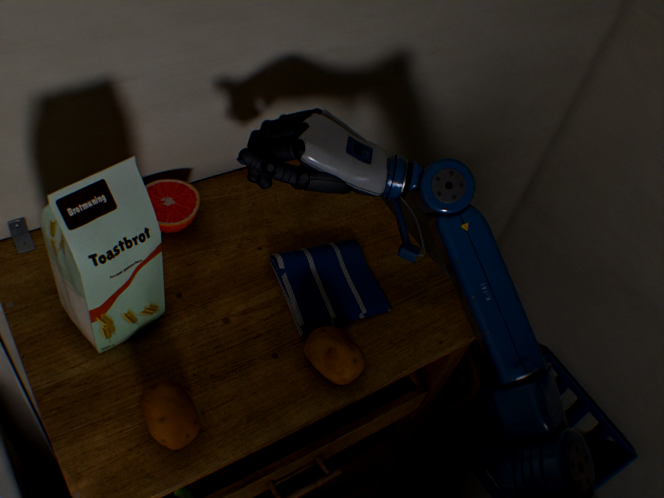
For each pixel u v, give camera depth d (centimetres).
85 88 84.5
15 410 130.0
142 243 75.8
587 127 162.5
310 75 105.9
